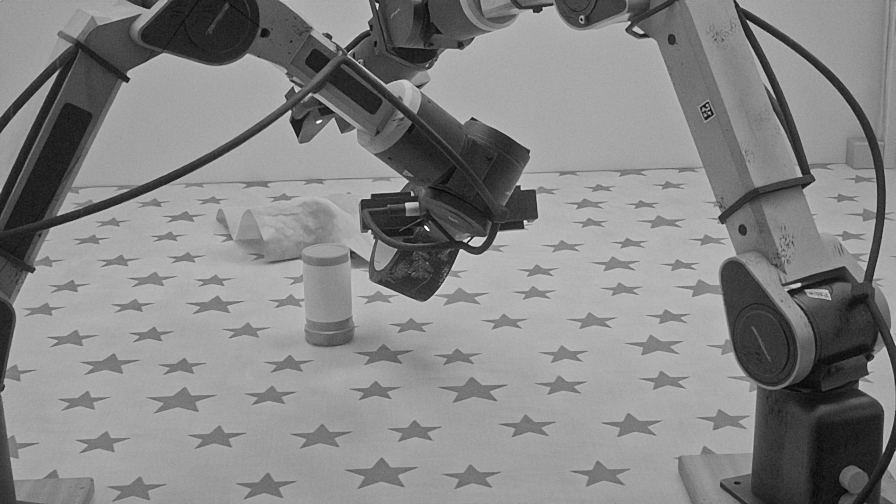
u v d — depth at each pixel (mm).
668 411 1208
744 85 1003
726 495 1030
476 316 1441
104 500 1077
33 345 1393
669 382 1267
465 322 1425
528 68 1947
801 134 1985
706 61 993
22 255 957
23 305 1507
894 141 1951
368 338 1389
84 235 1750
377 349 1361
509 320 1428
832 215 1754
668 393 1244
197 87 1940
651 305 1460
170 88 1939
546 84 1954
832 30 1946
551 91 1957
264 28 1043
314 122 1388
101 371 1325
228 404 1244
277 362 1335
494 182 1095
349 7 1916
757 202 979
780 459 991
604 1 1030
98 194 1935
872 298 968
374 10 1278
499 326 1412
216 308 1483
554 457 1129
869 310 965
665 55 1018
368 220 1206
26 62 1923
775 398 984
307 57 1013
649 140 1981
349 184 1953
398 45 1260
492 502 1059
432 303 1482
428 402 1238
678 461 1095
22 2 1900
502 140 1098
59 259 1659
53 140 947
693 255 1615
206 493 1084
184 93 1942
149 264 1632
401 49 1299
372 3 1280
